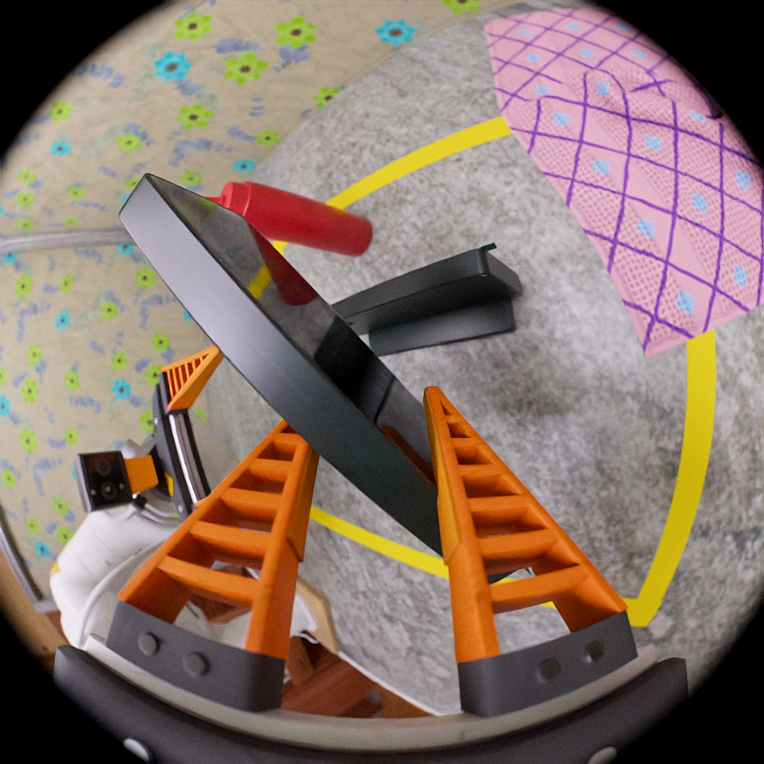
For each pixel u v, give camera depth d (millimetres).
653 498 149
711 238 93
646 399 156
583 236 172
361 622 425
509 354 231
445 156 238
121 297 629
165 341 753
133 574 598
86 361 557
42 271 399
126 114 206
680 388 135
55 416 474
